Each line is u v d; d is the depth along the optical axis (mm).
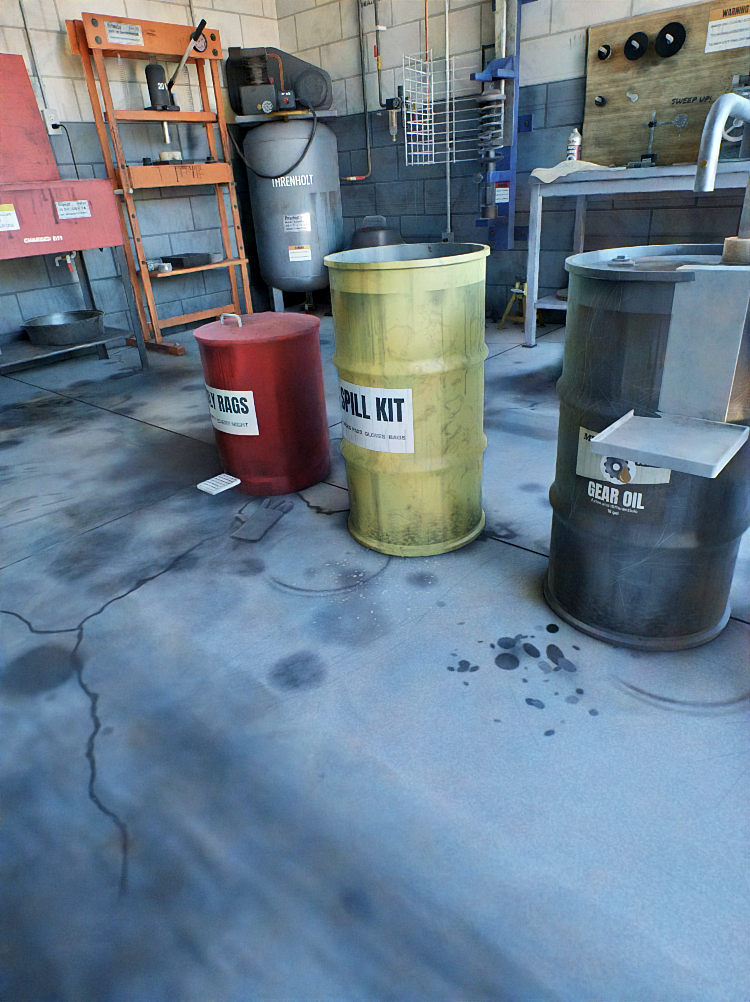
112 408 2816
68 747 1077
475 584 1426
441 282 1283
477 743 1028
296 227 4043
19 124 3184
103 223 3028
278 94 3732
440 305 1302
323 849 881
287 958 760
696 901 787
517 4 3198
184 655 1272
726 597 1215
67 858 894
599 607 1213
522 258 3742
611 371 1029
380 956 755
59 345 3157
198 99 3981
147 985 744
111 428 2570
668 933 757
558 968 731
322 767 1006
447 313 1315
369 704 1120
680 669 1147
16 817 960
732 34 2709
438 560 1525
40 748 1079
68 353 3769
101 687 1204
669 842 858
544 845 865
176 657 1268
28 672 1257
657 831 873
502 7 3190
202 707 1140
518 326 3760
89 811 961
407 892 821
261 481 1884
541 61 3277
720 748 988
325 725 1083
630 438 938
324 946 769
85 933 801
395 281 1274
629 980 716
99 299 3829
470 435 1477
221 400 1800
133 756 1050
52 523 1838
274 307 4386
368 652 1244
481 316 1399
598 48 3054
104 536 1746
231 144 4228
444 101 3698
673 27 2801
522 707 1090
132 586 1511
